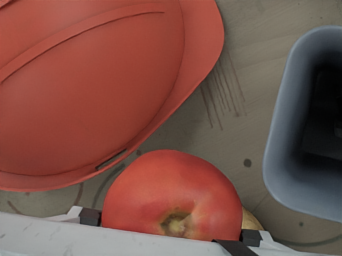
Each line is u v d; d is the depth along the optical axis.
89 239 0.176
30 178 0.462
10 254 0.156
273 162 0.354
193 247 0.182
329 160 0.457
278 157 0.357
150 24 0.384
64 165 0.428
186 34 0.472
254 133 0.490
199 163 0.227
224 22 0.489
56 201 0.554
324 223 0.479
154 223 0.212
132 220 0.212
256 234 0.232
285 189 0.355
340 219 0.340
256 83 0.486
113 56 0.362
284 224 0.490
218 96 0.497
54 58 0.339
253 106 0.489
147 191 0.212
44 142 0.381
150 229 0.211
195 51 0.470
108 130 0.405
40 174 0.450
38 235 0.173
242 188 0.498
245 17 0.483
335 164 0.439
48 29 0.332
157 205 0.211
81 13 0.340
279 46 0.477
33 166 0.416
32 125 0.364
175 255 0.173
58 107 0.359
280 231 0.491
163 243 0.182
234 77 0.491
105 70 0.362
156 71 0.407
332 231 0.478
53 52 0.337
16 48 0.330
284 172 0.364
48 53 0.336
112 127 0.406
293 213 0.487
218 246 0.186
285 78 0.342
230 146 0.498
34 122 0.362
